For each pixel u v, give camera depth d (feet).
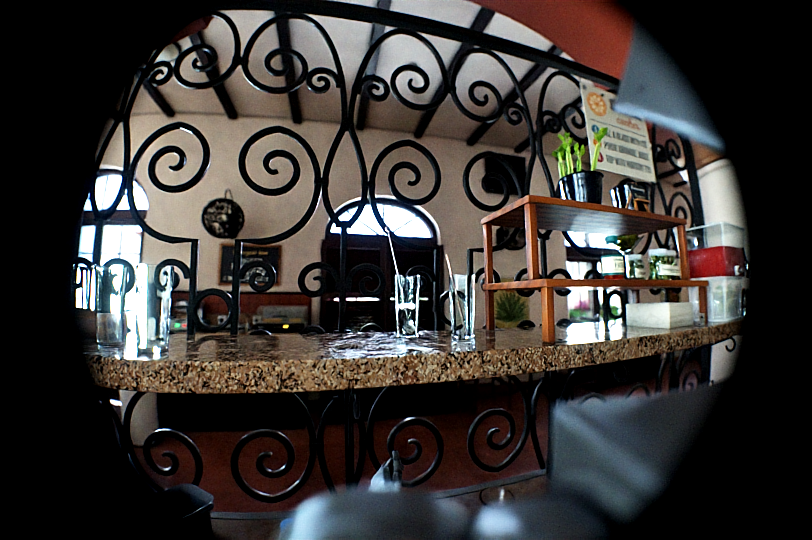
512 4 4.885
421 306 11.507
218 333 8.066
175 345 1.756
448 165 12.497
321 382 1.496
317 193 2.772
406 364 1.617
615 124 3.897
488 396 10.094
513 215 2.624
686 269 2.721
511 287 2.440
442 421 9.338
